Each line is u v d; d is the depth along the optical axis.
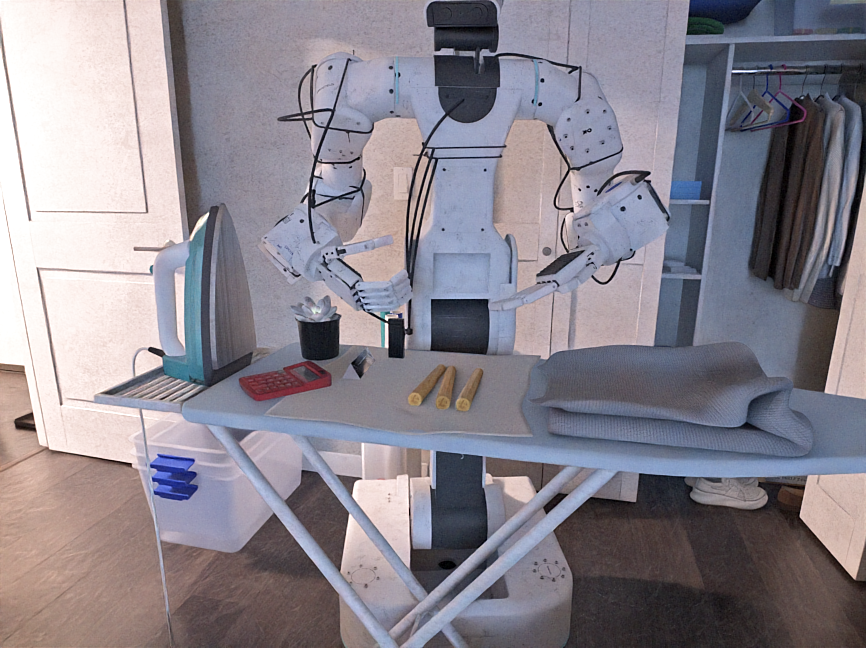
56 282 2.319
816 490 1.967
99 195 2.155
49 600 1.645
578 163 1.057
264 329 2.318
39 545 1.899
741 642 1.510
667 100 1.804
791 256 1.973
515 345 2.133
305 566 1.814
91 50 2.010
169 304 0.921
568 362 0.892
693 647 1.495
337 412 0.744
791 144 2.156
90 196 2.167
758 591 1.704
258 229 2.213
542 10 1.829
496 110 0.976
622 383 0.812
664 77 1.790
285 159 2.115
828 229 1.911
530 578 1.204
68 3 1.988
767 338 2.549
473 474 1.159
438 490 1.159
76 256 2.254
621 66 1.817
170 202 2.075
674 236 2.533
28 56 2.087
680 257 2.549
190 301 0.870
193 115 2.156
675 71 1.779
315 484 2.318
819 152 1.858
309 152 2.087
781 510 2.138
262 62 2.043
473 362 0.960
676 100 1.798
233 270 0.895
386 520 1.412
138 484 2.301
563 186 1.944
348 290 0.878
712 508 2.153
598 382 0.827
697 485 2.197
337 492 1.024
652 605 1.649
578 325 2.059
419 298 1.081
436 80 0.952
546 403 0.715
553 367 0.881
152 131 2.022
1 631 1.524
